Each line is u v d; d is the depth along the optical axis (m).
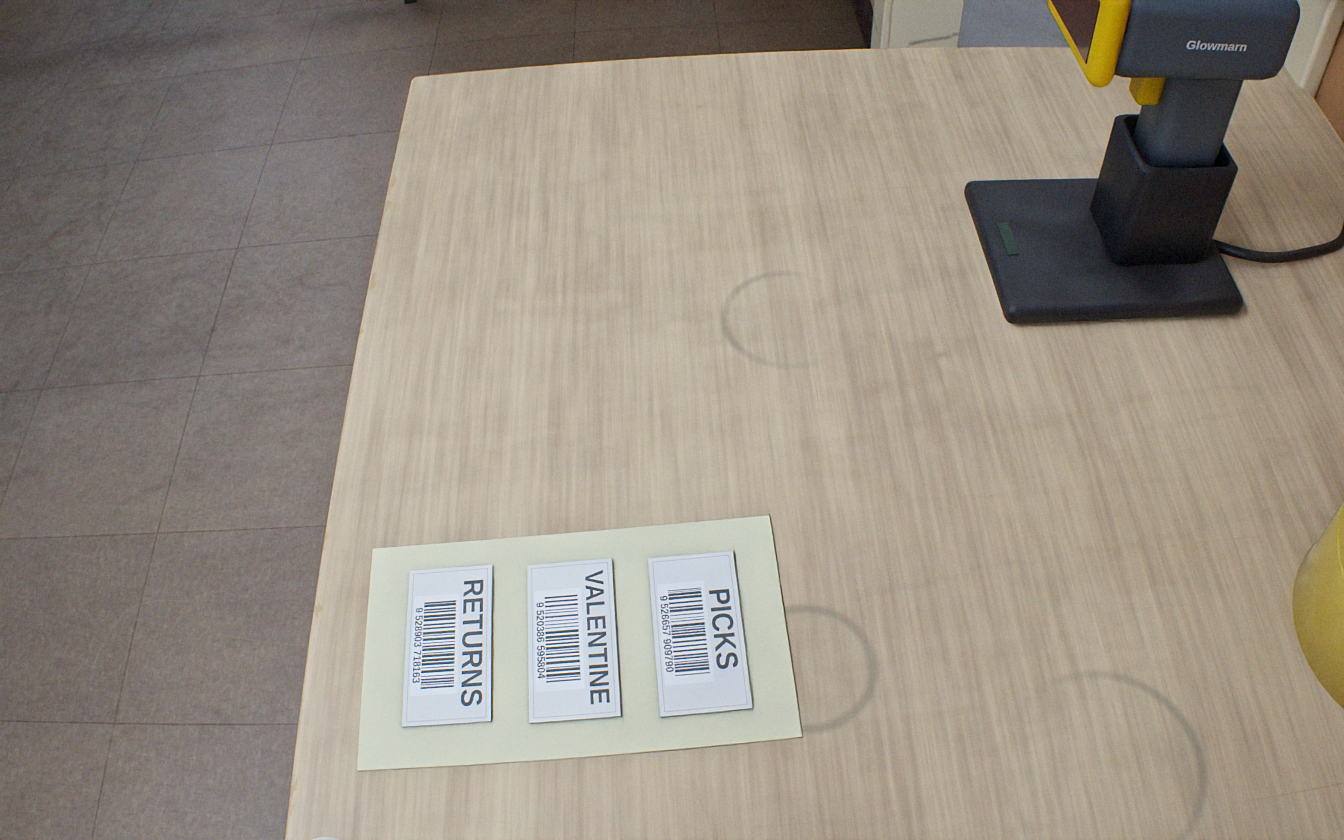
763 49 2.256
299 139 2.136
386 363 0.536
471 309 0.556
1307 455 0.482
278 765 1.340
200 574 1.519
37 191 2.096
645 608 0.448
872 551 0.462
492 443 0.504
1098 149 0.622
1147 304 0.527
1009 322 0.532
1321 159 0.617
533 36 2.321
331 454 1.644
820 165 0.616
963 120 0.640
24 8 2.612
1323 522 0.459
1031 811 0.390
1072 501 0.473
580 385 0.523
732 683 0.425
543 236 0.588
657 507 0.479
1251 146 0.624
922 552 0.461
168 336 1.813
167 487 1.616
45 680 1.414
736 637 0.437
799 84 0.665
